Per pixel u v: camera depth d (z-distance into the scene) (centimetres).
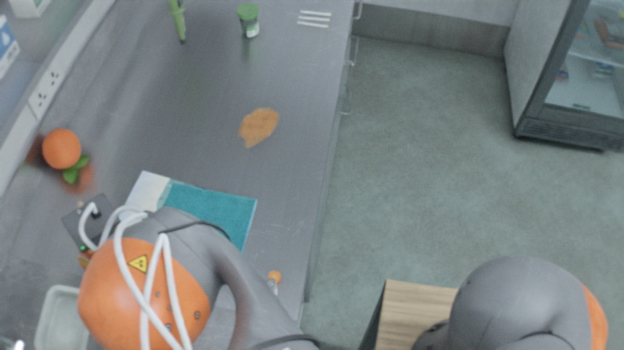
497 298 63.7
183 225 46.9
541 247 205.6
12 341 61.4
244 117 126.4
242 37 143.8
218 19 148.6
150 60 138.3
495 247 205.8
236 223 109.2
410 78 260.9
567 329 55.4
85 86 130.5
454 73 264.3
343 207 216.4
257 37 143.8
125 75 134.9
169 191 113.7
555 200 219.5
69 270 101.3
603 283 194.7
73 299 97.2
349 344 182.3
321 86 132.9
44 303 93.5
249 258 104.8
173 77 134.4
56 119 118.1
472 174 227.1
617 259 201.2
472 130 242.0
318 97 130.6
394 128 241.4
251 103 129.1
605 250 204.1
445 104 251.2
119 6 141.2
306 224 109.7
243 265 46.0
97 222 59.5
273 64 137.4
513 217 214.3
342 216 213.9
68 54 113.7
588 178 226.9
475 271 71.1
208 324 96.3
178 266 44.6
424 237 208.6
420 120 244.7
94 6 121.4
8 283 98.4
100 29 132.7
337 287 195.6
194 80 133.7
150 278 40.9
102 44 135.7
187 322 43.2
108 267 41.9
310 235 108.2
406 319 104.8
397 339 102.2
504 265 67.1
